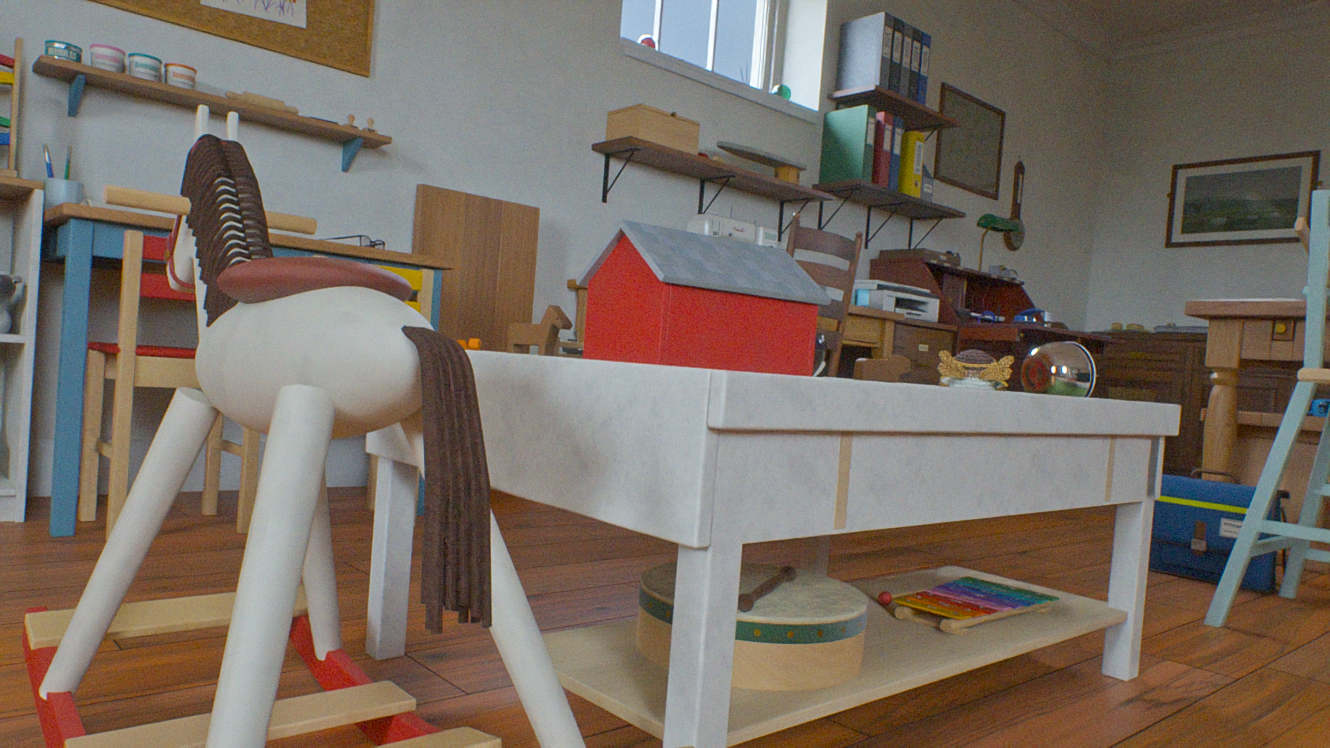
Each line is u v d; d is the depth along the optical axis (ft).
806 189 12.907
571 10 10.984
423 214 9.483
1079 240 20.289
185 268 3.770
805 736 3.860
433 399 2.156
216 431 7.477
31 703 3.593
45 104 7.605
